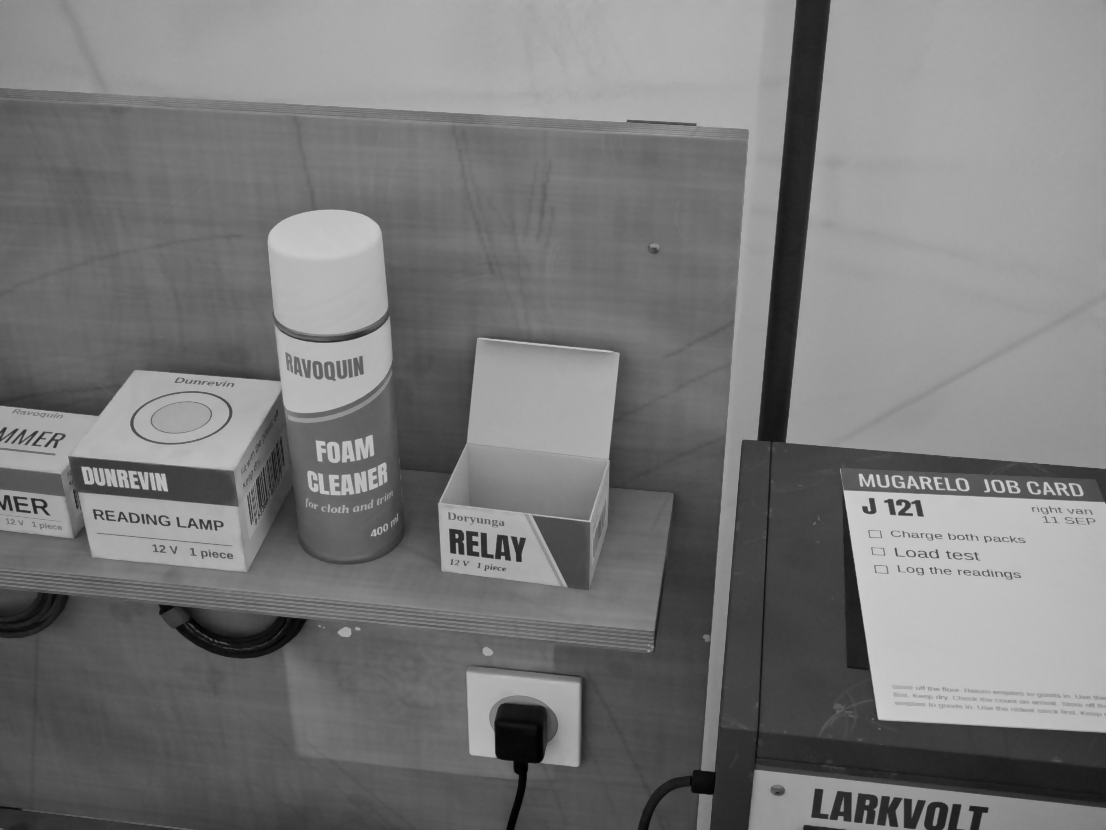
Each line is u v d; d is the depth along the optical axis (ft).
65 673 3.675
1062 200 3.881
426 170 2.799
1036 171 3.850
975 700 2.294
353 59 3.970
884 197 3.958
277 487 3.016
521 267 2.879
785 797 2.327
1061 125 3.777
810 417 4.354
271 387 2.989
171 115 2.818
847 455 2.886
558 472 2.951
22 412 3.061
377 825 3.802
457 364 3.020
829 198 3.988
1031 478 2.812
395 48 3.939
